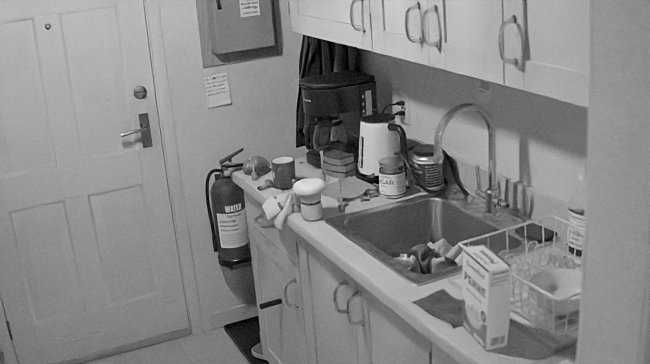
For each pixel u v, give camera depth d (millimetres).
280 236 2646
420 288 1895
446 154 2595
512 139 2290
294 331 2743
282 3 3340
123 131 3201
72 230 3211
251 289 3638
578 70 1529
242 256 3383
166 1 3129
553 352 1559
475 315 1620
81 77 3070
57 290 3251
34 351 3269
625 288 1044
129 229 3320
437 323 1726
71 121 3095
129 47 3117
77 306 3311
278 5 3335
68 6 2972
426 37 1953
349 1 2395
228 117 3373
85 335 3352
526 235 2121
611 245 1057
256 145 3462
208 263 3511
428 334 1725
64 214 3191
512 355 1569
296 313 2656
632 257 1021
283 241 2627
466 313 1666
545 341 1581
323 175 2709
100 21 3044
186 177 3363
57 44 2992
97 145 3169
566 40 1543
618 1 951
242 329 3576
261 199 2638
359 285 2115
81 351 3363
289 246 2581
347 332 2264
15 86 2968
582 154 2016
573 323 1656
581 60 1515
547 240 2086
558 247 2043
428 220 2485
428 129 2725
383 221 2418
